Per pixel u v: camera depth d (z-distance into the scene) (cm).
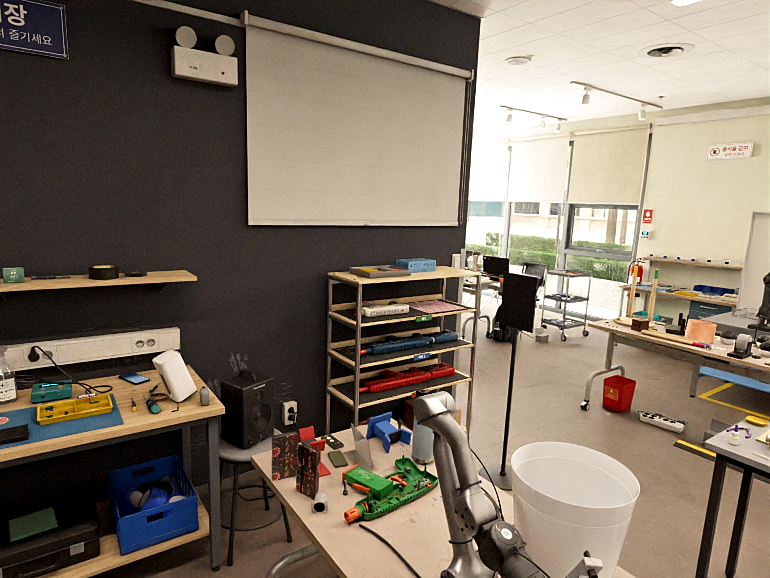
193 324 242.8
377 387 281.9
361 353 273.5
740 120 512.4
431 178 311.6
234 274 250.5
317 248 275.3
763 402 424.3
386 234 301.0
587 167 656.9
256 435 218.1
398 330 319.5
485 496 98.0
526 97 536.4
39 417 176.3
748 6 281.5
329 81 261.0
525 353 540.1
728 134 522.2
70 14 194.5
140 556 195.9
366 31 270.1
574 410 392.1
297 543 228.8
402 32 283.4
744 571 221.8
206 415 192.4
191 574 207.7
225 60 223.6
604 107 572.9
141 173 218.4
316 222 269.1
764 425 201.2
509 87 494.4
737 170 517.8
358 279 258.7
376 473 159.9
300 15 247.5
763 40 335.0
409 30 285.9
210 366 251.4
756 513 265.5
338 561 120.3
